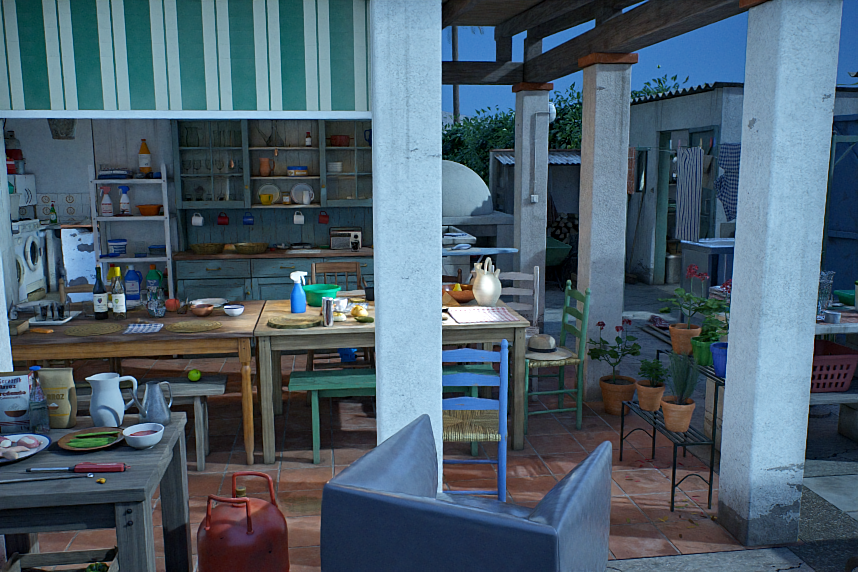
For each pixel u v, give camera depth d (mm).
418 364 2903
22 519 2054
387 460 2350
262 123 6526
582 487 2119
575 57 5253
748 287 3146
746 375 3177
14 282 7377
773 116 2937
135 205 6282
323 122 6298
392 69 2710
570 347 6694
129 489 2040
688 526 3403
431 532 2003
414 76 2724
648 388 3885
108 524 2087
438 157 2783
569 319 7883
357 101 2987
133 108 2882
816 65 2913
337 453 4283
